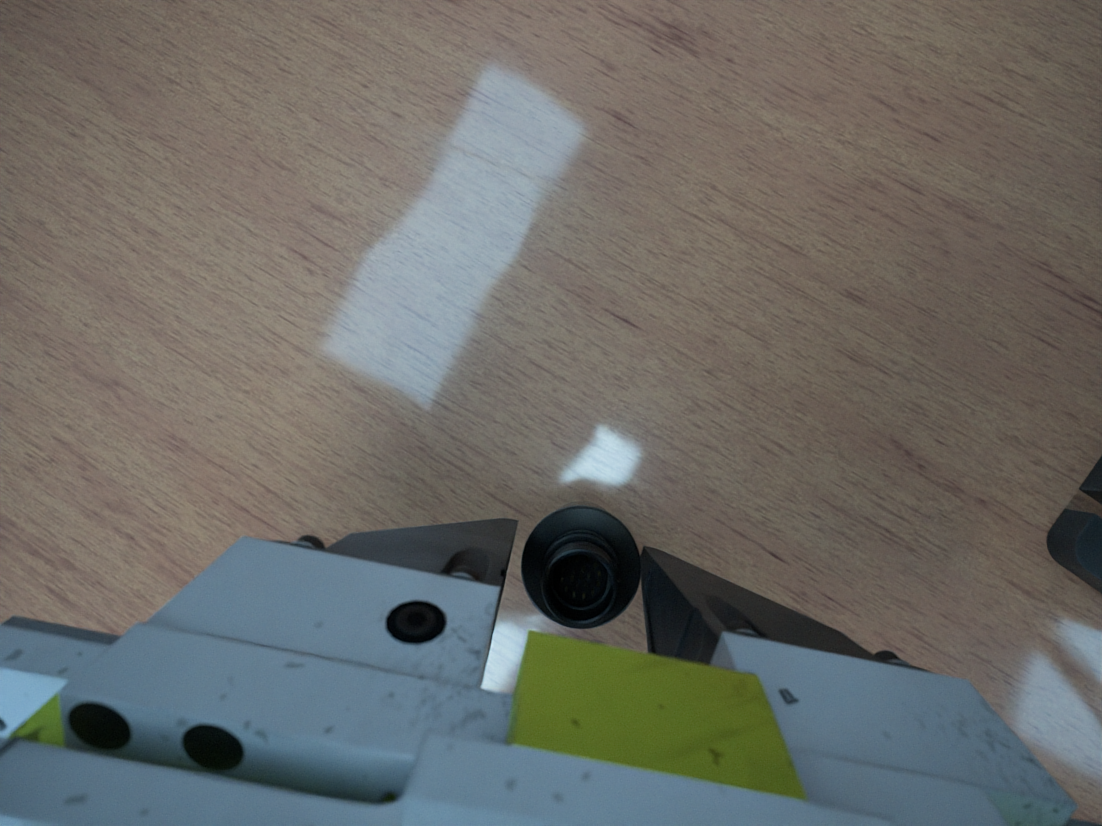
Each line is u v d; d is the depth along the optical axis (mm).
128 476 184
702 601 105
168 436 184
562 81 186
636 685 56
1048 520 170
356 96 190
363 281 185
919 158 179
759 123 182
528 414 179
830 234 179
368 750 54
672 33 186
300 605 72
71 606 182
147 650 59
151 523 183
